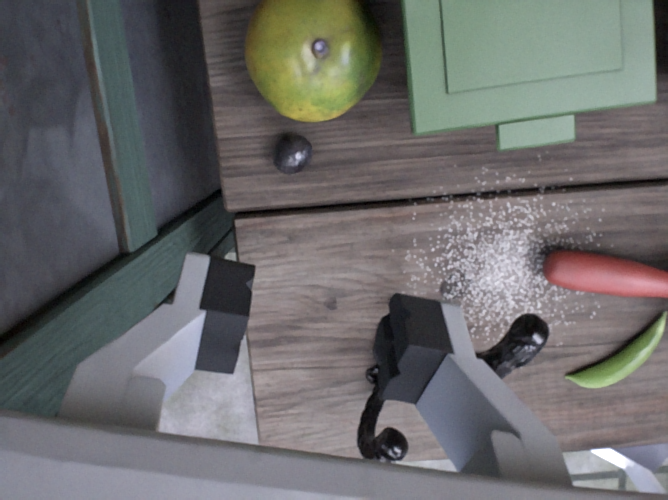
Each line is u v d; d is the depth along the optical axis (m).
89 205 0.314
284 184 0.385
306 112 0.326
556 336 0.404
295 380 0.421
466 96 0.280
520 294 0.398
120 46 0.354
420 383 0.118
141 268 0.357
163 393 0.086
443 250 0.392
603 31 0.269
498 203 0.382
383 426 0.427
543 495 0.082
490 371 0.110
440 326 0.117
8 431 0.067
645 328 0.400
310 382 0.421
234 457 0.073
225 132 0.378
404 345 0.112
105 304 0.304
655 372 0.408
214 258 0.114
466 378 0.108
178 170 0.478
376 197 0.385
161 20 0.464
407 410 0.423
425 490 0.077
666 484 1.406
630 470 1.228
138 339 0.093
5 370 0.214
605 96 0.278
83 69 0.319
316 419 0.428
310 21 0.299
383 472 0.078
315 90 0.312
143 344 0.092
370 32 0.313
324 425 0.429
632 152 0.371
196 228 0.485
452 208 0.384
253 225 0.392
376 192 0.384
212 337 0.107
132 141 0.362
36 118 0.266
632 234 0.384
